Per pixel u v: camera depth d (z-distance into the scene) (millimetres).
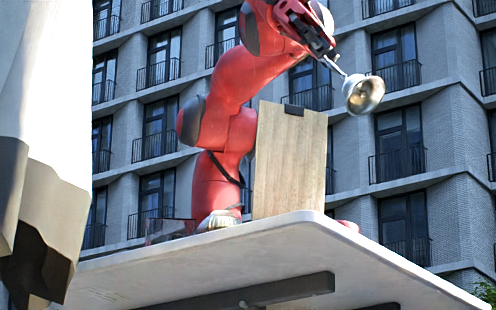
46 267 1204
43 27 1156
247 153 2440
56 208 1154
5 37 1110
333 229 1452
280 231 1441
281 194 1578
